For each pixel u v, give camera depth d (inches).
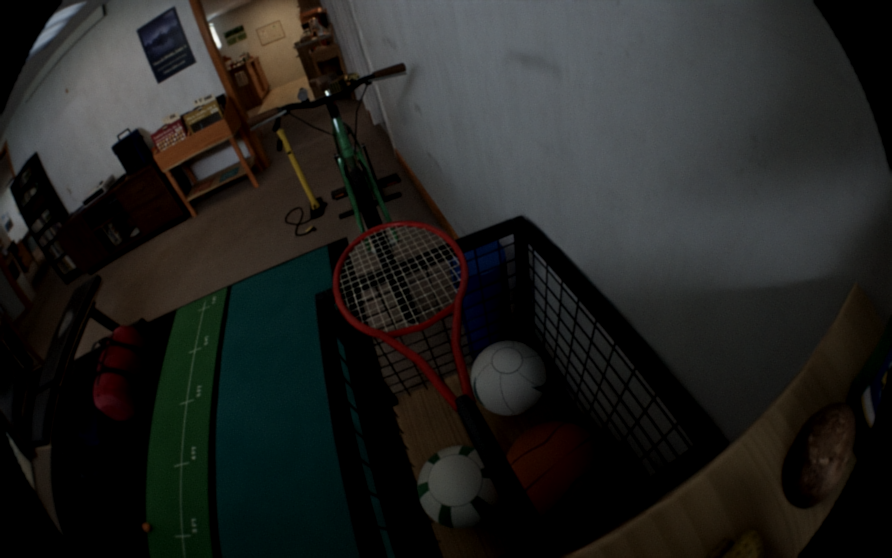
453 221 60.21
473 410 16.66
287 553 30.49
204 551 30.17
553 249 25.19
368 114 134.24
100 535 28.06
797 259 7.82
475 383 33.90
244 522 33.56
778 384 9.48
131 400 46.17
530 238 26.75
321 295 26.76
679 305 14.90
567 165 20.30
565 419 34.49
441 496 25.12
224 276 74.22
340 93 39.97
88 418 44.21
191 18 78.99
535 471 23.87
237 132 109.85
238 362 53.63
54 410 32.31
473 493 24.94
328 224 79.86
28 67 31.63
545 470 23.51
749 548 2.28
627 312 19.76
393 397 38.76
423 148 60.07
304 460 39.43
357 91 161.86
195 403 48.60
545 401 36.56
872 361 2.52
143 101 88.33
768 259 9.13
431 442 35.83
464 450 28.48
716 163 10.14
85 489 35.25
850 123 3.87
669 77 10.44
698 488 3.93
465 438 35.44
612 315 19.97
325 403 45.29
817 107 5.09
